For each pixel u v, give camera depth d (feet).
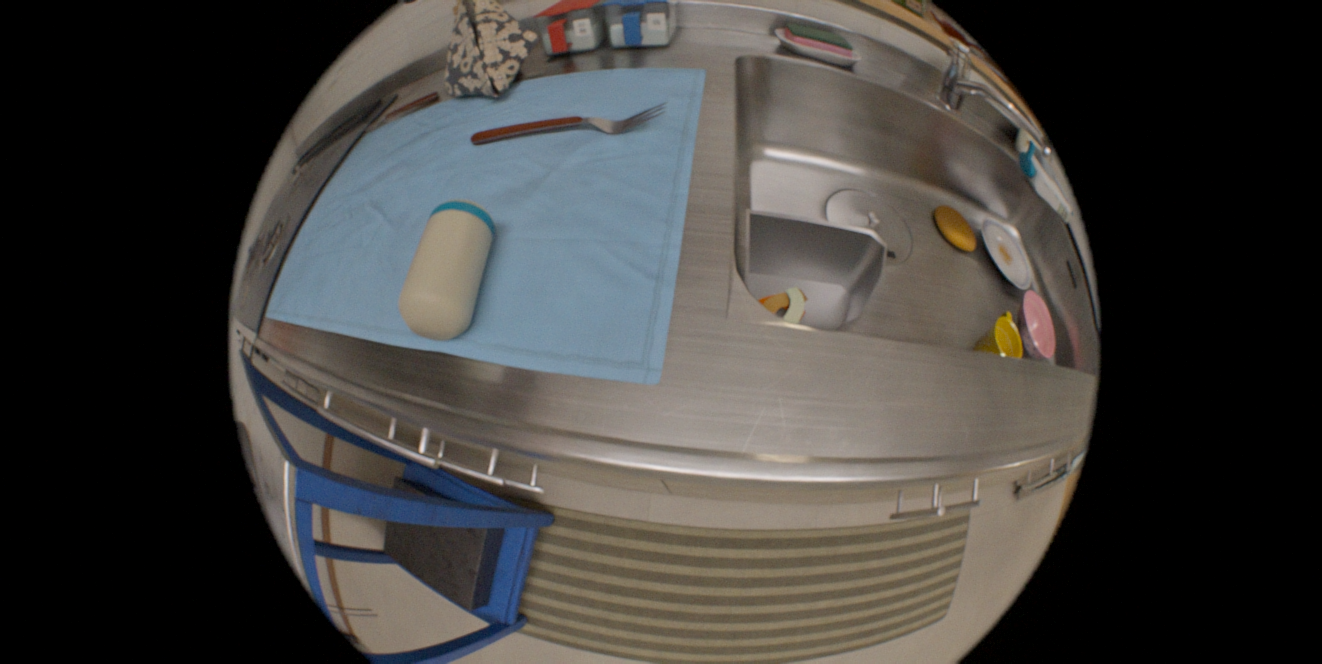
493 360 0.734
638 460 0.641
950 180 1.592
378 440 0.958
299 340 0.803
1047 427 0.568
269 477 0.505
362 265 0.884
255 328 0.836
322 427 1.722
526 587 2.837
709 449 0.651
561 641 2.591
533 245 0.846
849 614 2.543
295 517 0.521
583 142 1.002
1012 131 1.165
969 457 0.585
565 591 2.833
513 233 0.866
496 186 0.950
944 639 2.006
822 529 2.973
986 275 1.495
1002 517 2.618
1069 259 0.949
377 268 0.872
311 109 1.322
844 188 1.731
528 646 2.553
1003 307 1.410
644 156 0.954
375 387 0.718
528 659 2.475
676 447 0.653
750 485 0.669
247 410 0.602
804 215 1.646
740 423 0.666
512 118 1.113
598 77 1.200
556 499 3.222
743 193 1.683
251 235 1.337
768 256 1.384
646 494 3.224
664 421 0.675
